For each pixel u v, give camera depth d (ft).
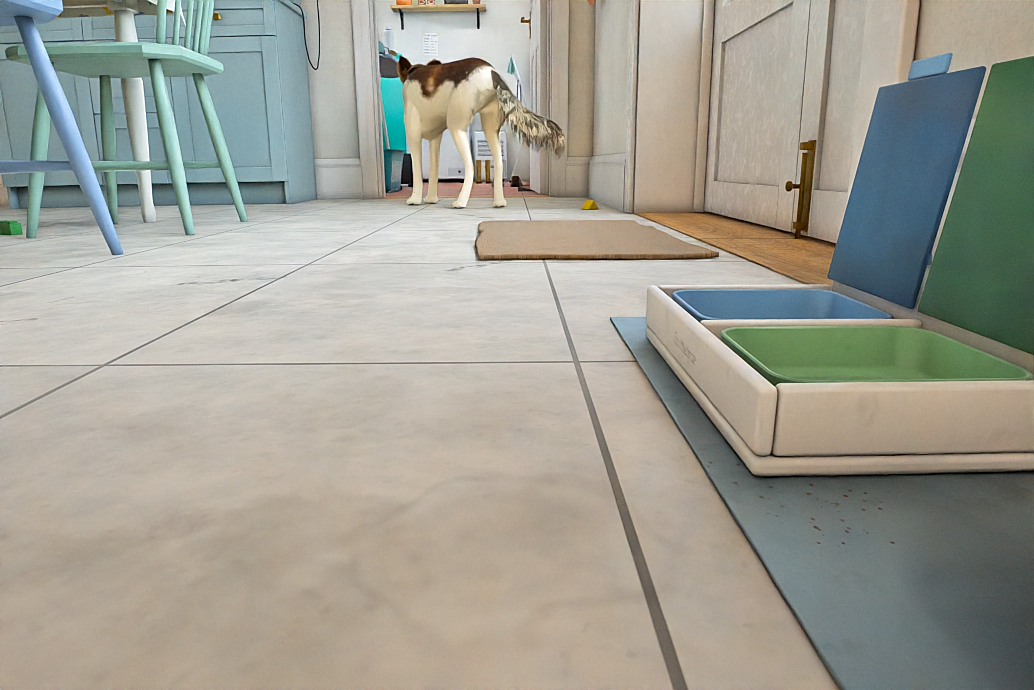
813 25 4.584
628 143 7.339
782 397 1.103
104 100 6.200
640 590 0.862
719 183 6.798
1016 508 1.030
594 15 10.643
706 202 7.263
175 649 0.753
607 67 9.351
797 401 1.103
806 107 4.729
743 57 6.129
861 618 0.785
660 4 6.854
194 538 0.984
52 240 5.232
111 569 0.905
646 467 1.214
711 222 6.136
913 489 1.098
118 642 0.763
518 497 1.108
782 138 5.268
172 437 1.356
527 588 0.868
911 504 1.050
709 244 4.566
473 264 3.706
